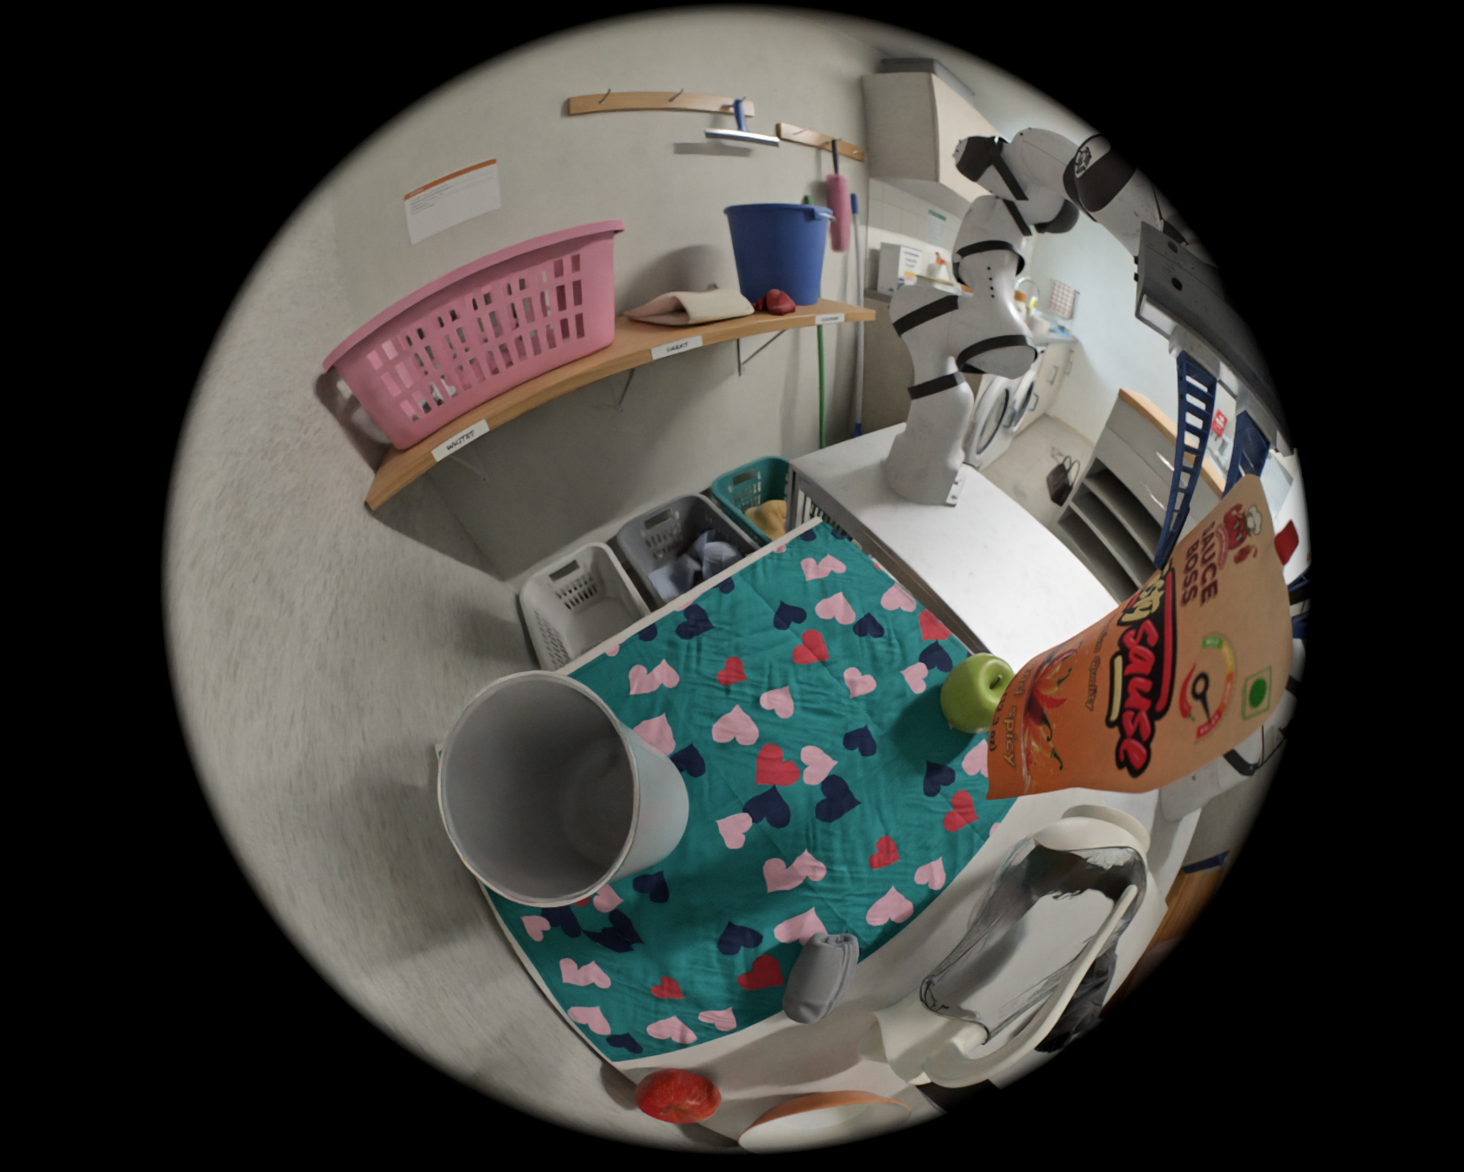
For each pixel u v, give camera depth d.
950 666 0.325
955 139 0.327
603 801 0.265
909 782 0.261
